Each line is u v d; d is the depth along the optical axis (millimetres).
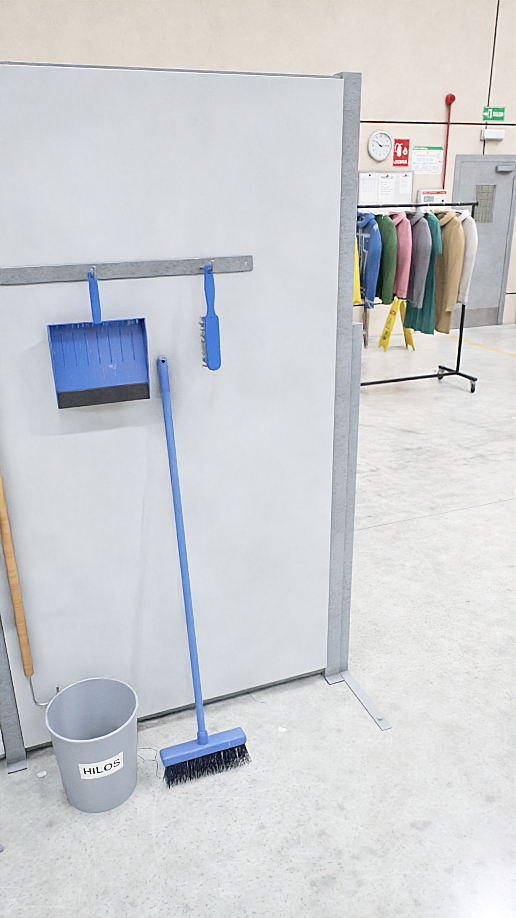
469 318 8851
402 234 5423
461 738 2256
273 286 1932
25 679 2083
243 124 1753
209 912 1724
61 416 1845
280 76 1746
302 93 1779
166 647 2227
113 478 1960
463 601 3006
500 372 6738
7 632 2007
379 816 1980
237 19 6682
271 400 2054
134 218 1738
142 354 1809
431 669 2583
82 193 1675
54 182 1645
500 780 2094
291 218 1883
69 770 1943
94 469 1930
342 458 2230
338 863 1844
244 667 2373
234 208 1818
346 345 2092
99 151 1656
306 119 1805
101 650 2143
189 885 1792
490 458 4594
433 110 7714
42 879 1814
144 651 2202
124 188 1705
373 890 1771
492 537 3553
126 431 1925
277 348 2002
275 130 1787
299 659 2450
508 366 6960
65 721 2085
